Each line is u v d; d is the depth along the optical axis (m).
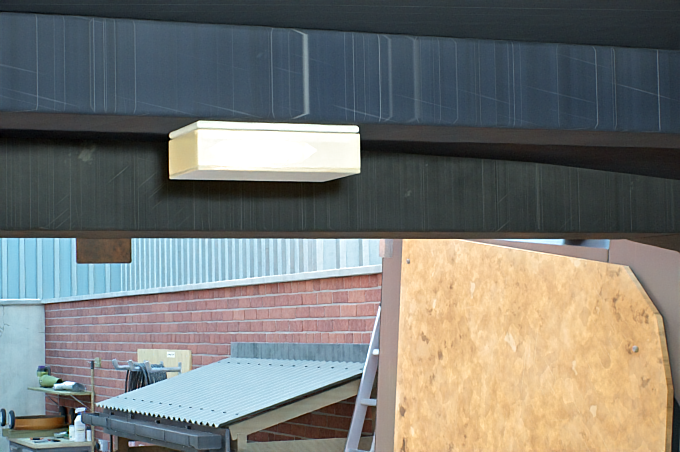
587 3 0.765
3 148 1.254
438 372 2.256
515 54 0.854
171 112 0.778
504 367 2.091
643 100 0.884
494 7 0.771
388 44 0.825
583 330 1.925
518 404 2.056
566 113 0.864
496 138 0.899
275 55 0.800
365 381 7.694
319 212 1.355
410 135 0.876
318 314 8.698
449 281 2.235
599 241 1.931
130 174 1.292
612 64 0.878
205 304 10.606
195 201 1.313
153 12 0.767
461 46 0.842
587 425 1.911
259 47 0.797
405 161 1.390
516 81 0.854
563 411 1.960
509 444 2.074
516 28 0.827
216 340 10.379
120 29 0.770
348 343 8.269
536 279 2.025
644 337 1.811
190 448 8.003
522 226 1.431
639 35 0.852
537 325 2.020
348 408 8.294
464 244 2.198
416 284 2.326
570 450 1.943
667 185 1.494
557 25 0.820
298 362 8.822
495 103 0.848
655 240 1.571
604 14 0.793
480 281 2.155
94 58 0.764
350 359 8.241
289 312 9.118
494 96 0.848
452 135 0.880
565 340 1.960
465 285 2.192
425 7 0.769
